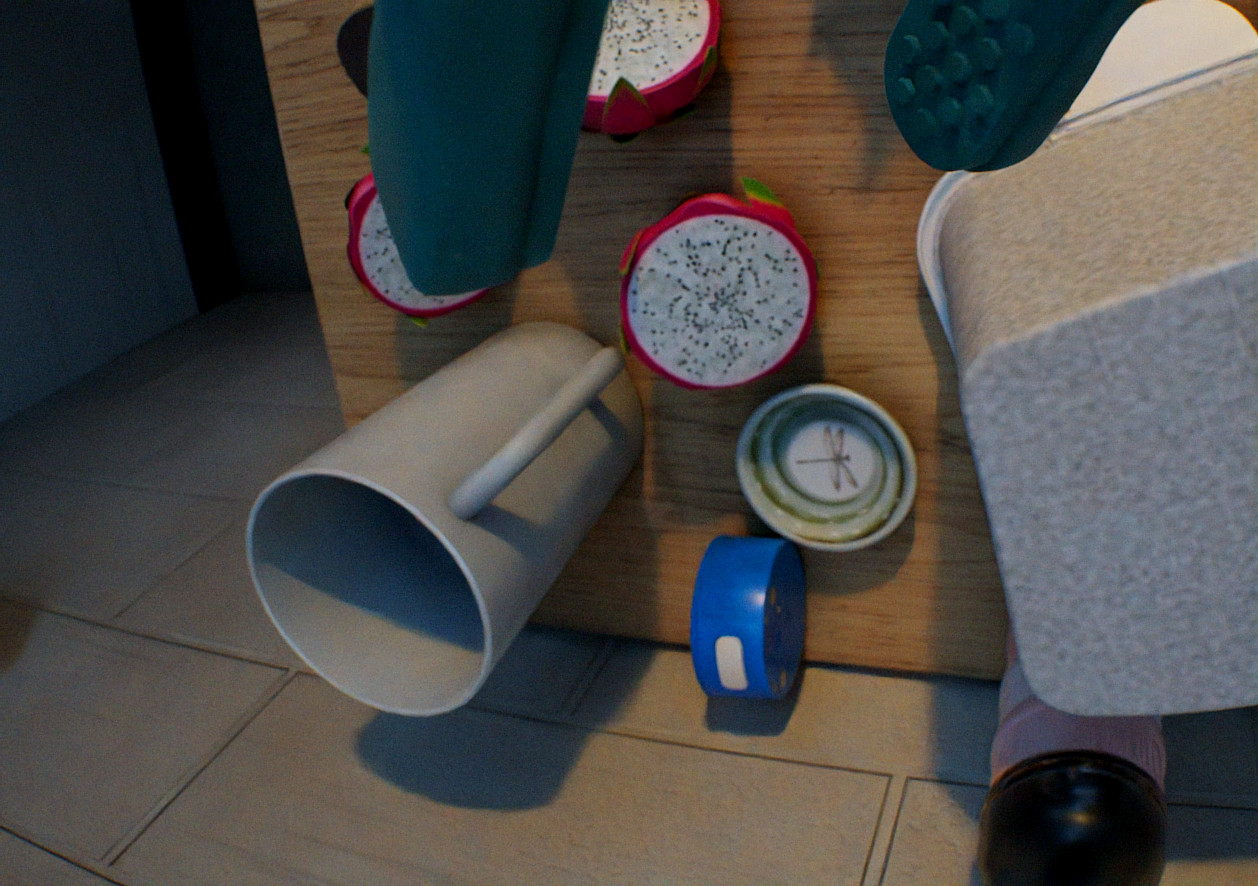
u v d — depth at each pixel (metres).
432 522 0.412
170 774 0.600
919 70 0.101
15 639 0.755
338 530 0.521
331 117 0.579
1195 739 0.530
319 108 0.579
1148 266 0.286
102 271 1.374
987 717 0.576
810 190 0.503
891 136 0.477
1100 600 0.330
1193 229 0.291
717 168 0.515
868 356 0.530
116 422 1.172
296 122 0.589
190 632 0.746
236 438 1.080
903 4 0.448
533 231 0.080
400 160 0.073
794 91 0.484
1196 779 0.503
